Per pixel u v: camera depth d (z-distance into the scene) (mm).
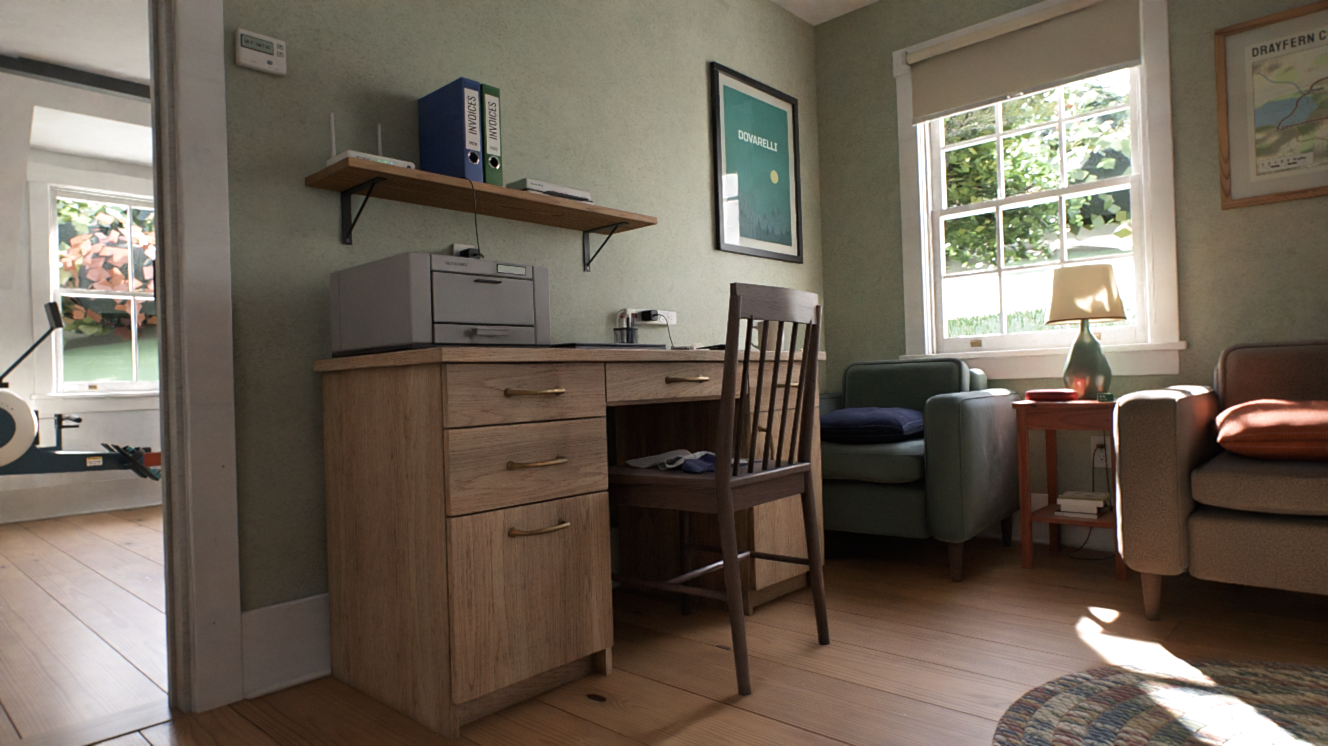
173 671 1655
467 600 1473
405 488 1562
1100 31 2763
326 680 1790
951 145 3266
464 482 1476
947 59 3143
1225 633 1900
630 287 2649
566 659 1648
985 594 2300
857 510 2601
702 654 1876
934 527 2420
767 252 3223
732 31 3129
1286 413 1854
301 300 1828
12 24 3328
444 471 1467
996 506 2587
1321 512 1736
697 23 2964
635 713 1555
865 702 1569
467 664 1468
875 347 3418
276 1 1806
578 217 2285
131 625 2280
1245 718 1431
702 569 1883
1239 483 1818
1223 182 2538
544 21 2403
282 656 1754
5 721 1620
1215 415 2272
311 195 1853
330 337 1876
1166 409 1929
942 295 3257
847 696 1602
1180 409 1932
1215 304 2577
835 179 3539
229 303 1694
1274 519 1813
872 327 3426
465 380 1484
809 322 1872
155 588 2715
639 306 2679
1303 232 2421
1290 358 2174
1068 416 2494
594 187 2539
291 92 1825
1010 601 2222
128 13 3267
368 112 1966
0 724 1606
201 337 1651
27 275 4415
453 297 1599
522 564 1570
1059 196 2948
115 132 4226
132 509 4696
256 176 1762
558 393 1603
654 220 2410
